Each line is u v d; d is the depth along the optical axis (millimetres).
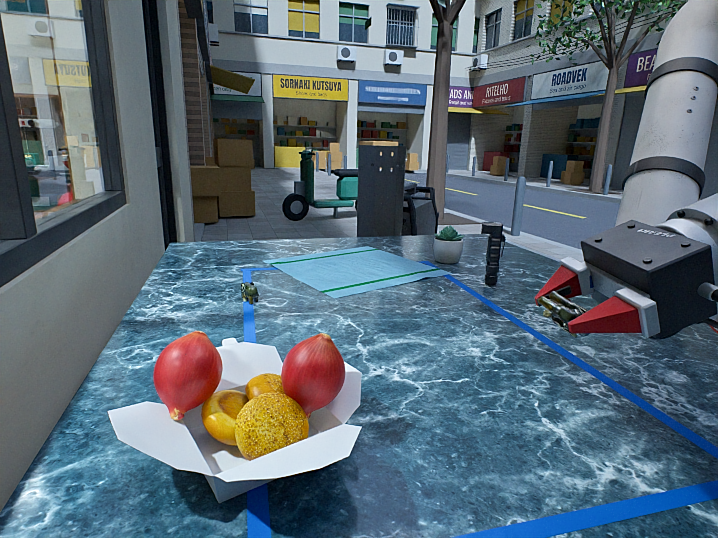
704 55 559
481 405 578
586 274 402
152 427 431
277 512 403
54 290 767
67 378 805
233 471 394
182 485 431
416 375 649
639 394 614
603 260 384
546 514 408
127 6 1556
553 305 372
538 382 638
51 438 493
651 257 346
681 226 364
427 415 553
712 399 606
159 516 395
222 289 1002
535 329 825
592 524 398
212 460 466
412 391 606
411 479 447
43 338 712
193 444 435
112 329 1127
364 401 580
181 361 463
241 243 1457
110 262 1143
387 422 537
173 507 405
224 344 567
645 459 484
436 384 626
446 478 449
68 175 3018
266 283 1052
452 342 761
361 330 801
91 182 1377
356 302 942
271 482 438
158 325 800
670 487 445
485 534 385
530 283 1105
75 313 865
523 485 443
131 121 1515
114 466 454
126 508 403
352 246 1455
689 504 424
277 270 1161
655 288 338
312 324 822
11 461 590
